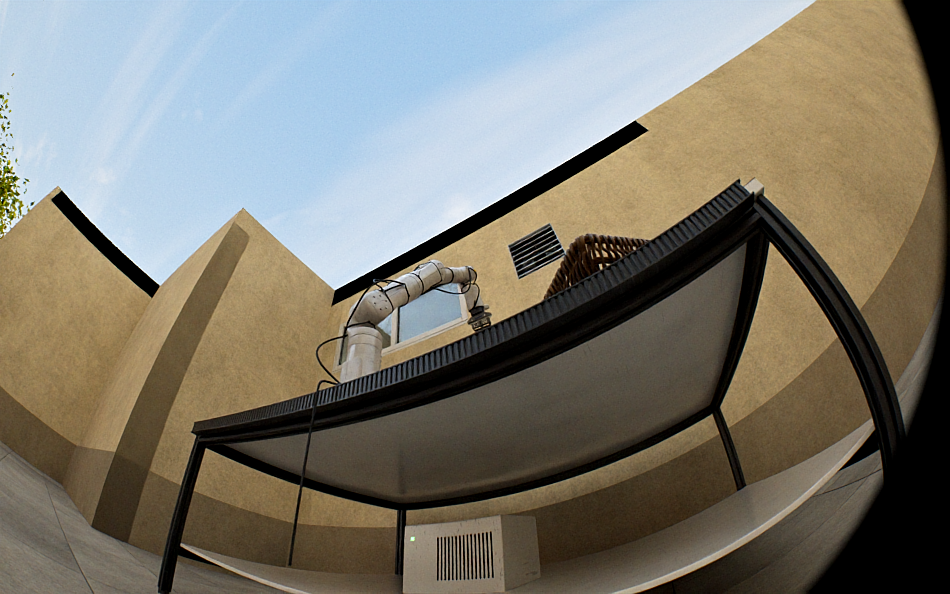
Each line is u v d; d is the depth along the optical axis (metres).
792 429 0.553
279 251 3.583
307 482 1.232
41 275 2.719
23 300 2.378
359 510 1.786
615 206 2.249
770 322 0.961
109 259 3.712
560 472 1.195
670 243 0.421
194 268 3.039
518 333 0.523
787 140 1.290
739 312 0.514
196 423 0.993
